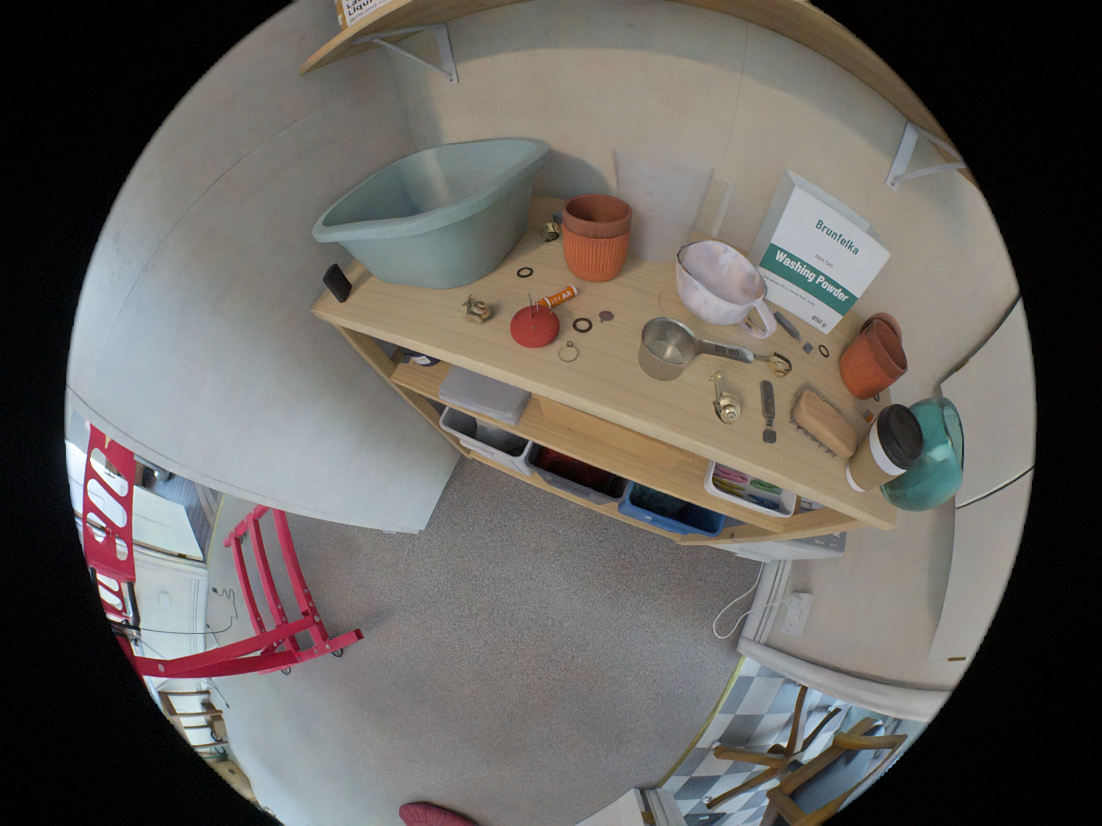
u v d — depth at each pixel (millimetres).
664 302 321
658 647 854
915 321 231
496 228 300
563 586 984
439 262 295
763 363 282
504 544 1059
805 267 246
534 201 438
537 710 773
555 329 290
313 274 371
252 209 201
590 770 612
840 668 300
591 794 533
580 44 176
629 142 315
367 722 692
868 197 162
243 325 276
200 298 182
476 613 953
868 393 228
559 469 955
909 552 278
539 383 287
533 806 501
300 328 390
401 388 651
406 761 605
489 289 346
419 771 581
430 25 127
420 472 953
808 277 253
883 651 199
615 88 236
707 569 958
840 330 299
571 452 511
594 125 306
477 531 1083
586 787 560
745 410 262
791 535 400
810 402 224
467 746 683
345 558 1042
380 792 441
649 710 736
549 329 286
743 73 132
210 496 1171
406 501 917
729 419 243
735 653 791
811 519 348
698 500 461
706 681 759
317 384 470
